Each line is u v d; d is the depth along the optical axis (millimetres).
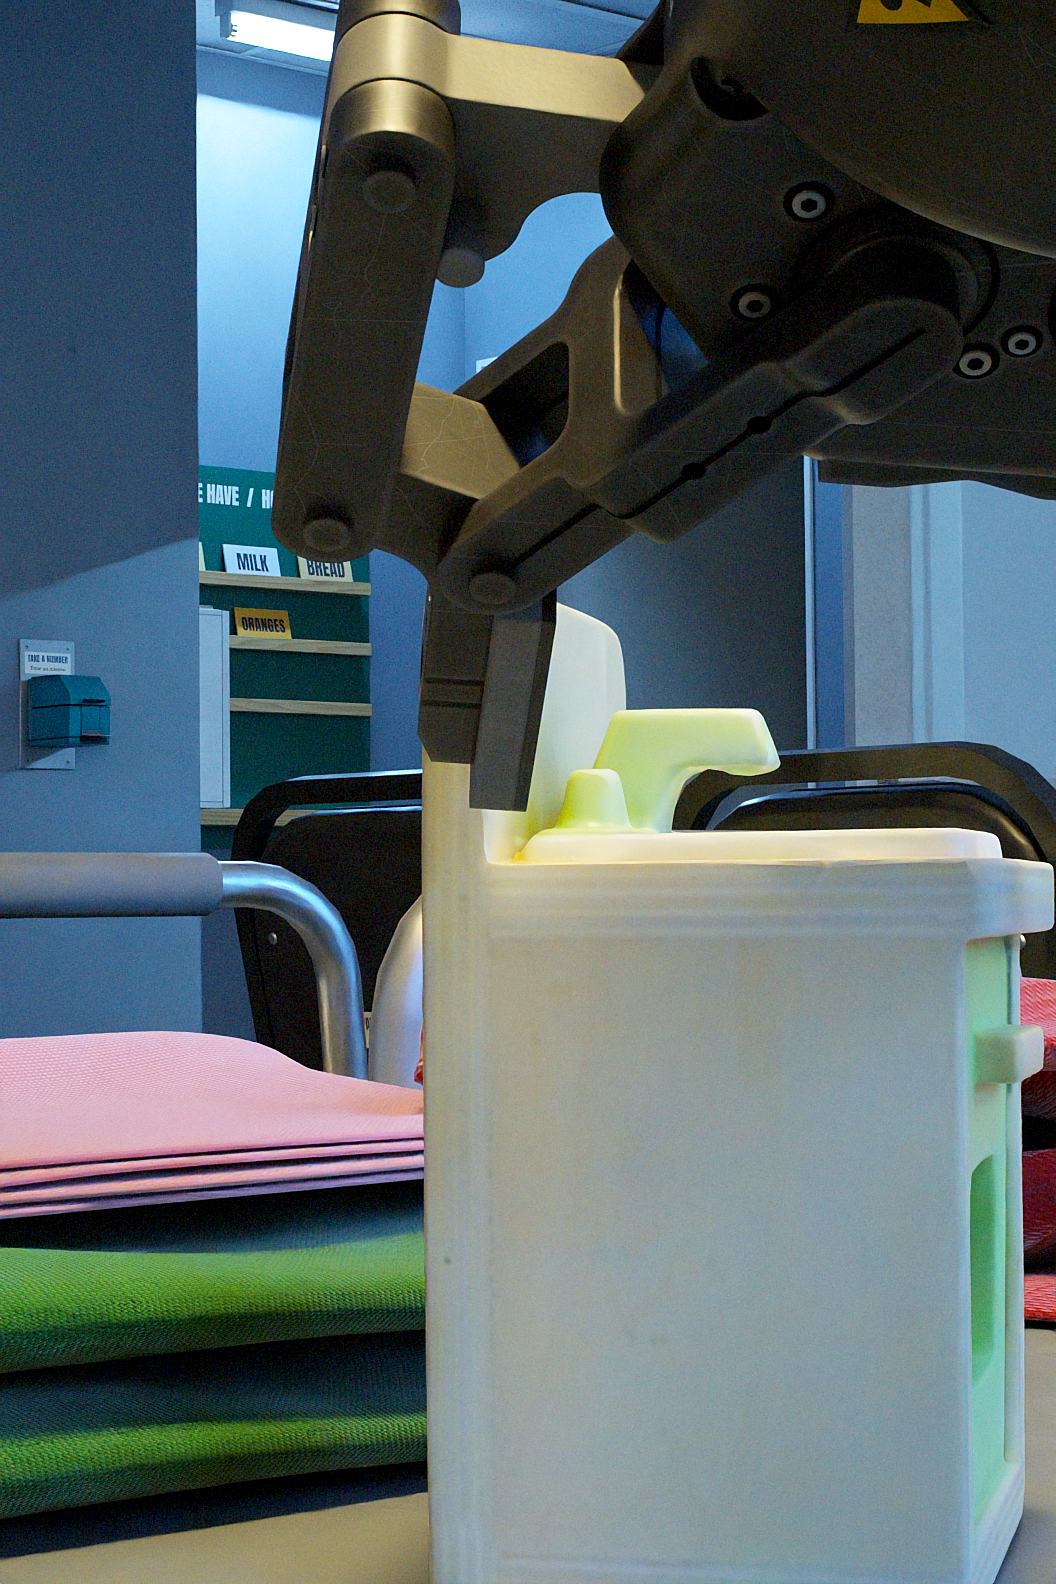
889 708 5438
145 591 5955
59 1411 449
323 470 319
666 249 296
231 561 7018
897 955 375
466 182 298
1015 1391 443
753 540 8162
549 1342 383
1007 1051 396
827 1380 375
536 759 413
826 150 265
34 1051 723
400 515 331
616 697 461
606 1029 383
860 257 294
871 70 256
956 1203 372
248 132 7124
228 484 7039
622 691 465
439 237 293
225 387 7057
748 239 294
